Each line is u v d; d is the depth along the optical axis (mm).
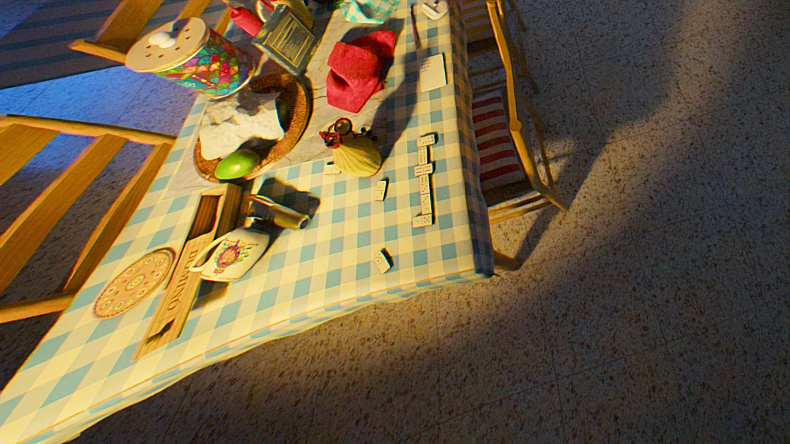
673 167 1695
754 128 1789
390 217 891
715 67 1984
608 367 1243
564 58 2028
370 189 930
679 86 1927
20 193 1632
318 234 859
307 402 1196
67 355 758
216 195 894
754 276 1414
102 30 1053
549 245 1505
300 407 1191
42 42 2105
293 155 974
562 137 1784
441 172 965
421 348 1271
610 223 1558
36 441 710
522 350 1274
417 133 1027
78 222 1549
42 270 1463
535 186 1197
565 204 1543
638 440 1128
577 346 1283
